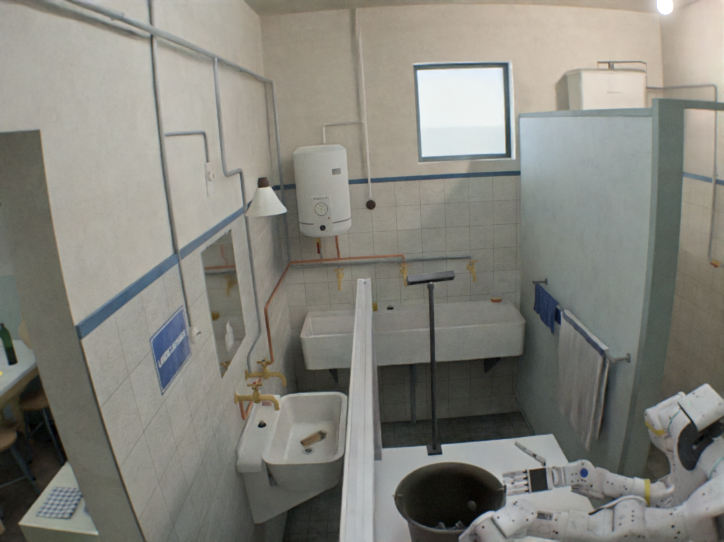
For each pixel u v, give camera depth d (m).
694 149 2.680
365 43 2.870
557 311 2.451
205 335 1.653
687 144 2.748
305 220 2.876
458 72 3.020
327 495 2.829
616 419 1.914
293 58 2.890
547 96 2.956
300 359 3.415
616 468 1.900
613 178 1.845
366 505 0.721
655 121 1.476
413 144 3.039
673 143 1.476
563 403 2.273
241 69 2.168
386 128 3.012
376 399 1.936
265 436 2.010
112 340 1.026
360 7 2.796
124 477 1.000
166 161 1.373
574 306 2.354
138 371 1.138
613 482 1.473
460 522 1.534
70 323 0.891
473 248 3.212
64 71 0.857
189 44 1.467
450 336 2.914
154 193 1.317
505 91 3.037
